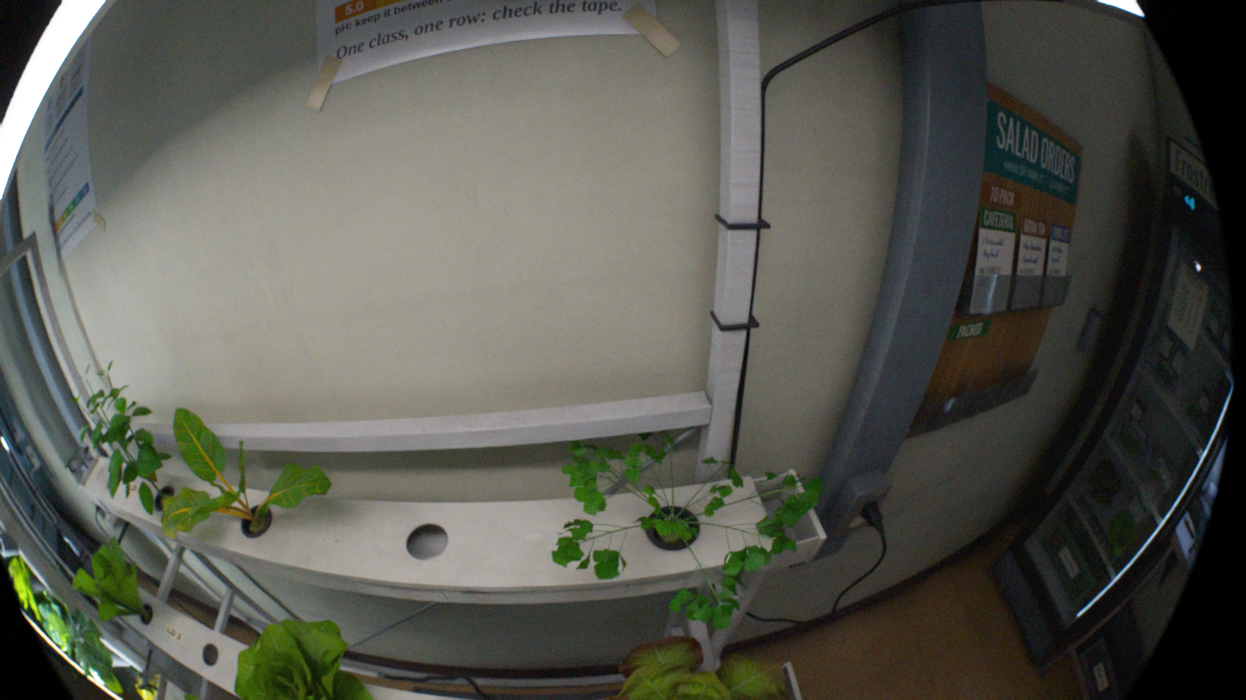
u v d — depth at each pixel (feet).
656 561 1.256
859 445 1.702
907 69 0.948
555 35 0.929
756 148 0.928
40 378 1.062
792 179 1.198
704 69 1.008
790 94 1.049
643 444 1.728
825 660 3.338
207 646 1.201
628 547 1.309
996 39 0.811
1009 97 0.921
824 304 1.454
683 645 1.450
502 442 1.347
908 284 1.266
